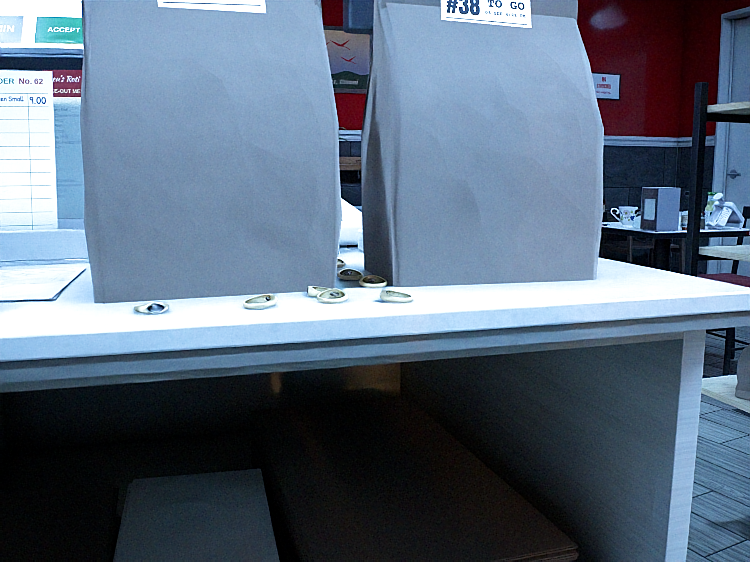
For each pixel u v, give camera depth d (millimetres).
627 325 445
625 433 550
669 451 500
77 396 967
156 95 421
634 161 5152
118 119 410
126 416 990
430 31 493
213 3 453
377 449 760
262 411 881
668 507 503
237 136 434
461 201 483
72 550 610
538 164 492
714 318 465
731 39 4747
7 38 685
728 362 3283
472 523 595
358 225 736
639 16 4991
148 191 420
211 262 442
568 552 552
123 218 418
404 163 472
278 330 379
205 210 434
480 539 568
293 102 449
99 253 417
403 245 480
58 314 391
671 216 3002
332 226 464
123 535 595
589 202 504
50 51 682
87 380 374
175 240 431
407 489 663
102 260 419
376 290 472
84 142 407
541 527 587
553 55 507
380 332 396
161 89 423
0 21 689
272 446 768
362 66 4472
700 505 2097
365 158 555
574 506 626
